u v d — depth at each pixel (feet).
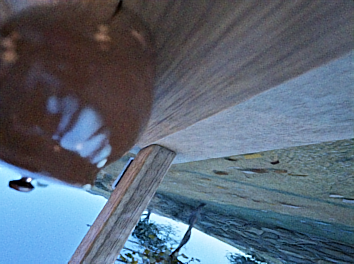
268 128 0.807
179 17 0.256
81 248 1.490
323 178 3.037
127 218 1.387
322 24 0.205
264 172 3.622
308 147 2.419
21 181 0.358
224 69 0.308
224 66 0.303
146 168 1.477
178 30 0.274
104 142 0.244
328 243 7.321
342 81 0.502
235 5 0.219
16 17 0.171
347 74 0.481
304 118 0.676
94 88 0.179
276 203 5.480
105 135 0.232
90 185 0.305
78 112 0.191
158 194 17.330
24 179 0.363
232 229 11.373
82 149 0.236
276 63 0.266
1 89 0.184
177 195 12.715
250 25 0.233
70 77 0.169
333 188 3.236
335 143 2.160
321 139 0.747
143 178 1.459
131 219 1.391
